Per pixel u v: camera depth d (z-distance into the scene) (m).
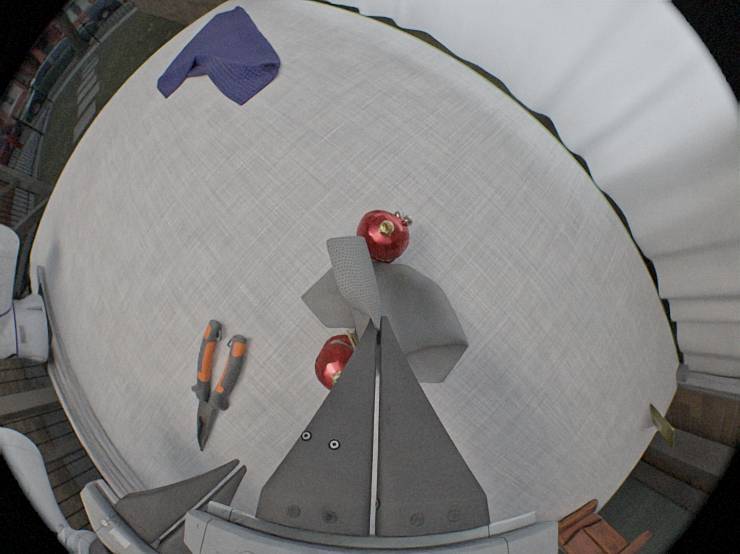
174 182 0.318
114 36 1.547
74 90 1.387
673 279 0.252
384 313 0.220
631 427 0.267
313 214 0.310
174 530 0.076
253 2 0.380
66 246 0.313
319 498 0.060
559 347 0.290
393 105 0.326
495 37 0.258
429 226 0.307
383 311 0.221
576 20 0.127
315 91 0.331
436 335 0.274
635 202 0.270
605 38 0.117
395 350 0.123
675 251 0.220
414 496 0.061
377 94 0.329
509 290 0.299
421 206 0.310
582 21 0.120
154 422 0.279
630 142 0.206
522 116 0.327
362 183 0.313
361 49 0.342
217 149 0.322
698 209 0.136
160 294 0.301
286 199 0.312
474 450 0.278
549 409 0.281
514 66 0.287
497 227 0.307
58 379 0.267
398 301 0.272
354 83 0.332
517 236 0.306
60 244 0.314
